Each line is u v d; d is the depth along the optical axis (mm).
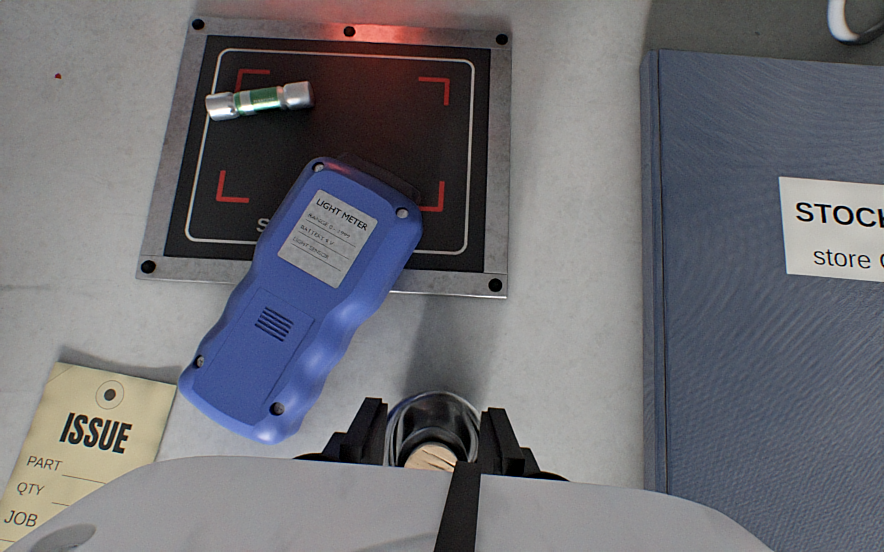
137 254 234
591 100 258
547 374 224
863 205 229
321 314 193
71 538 55
